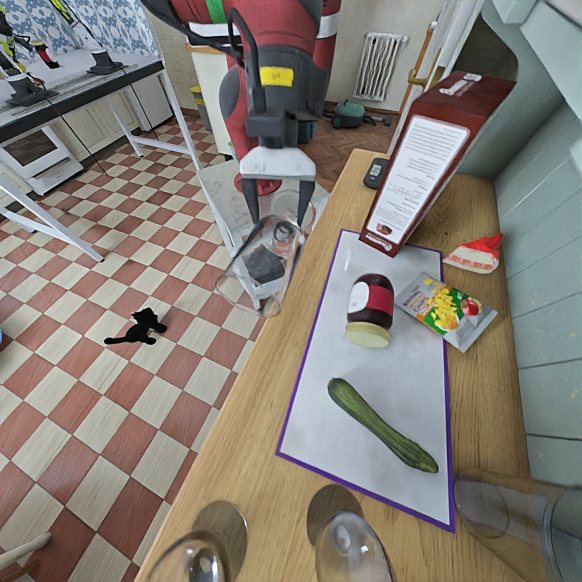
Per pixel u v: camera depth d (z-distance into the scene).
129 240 1.746
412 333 0.409
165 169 2.287
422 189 0.362
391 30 2.358
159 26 2.274
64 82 1.215
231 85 0.530
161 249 1.689
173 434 1.055
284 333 0.415
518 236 0.482
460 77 0.349
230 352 1.261
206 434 1.053
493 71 1.086
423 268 0.488
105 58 1.269
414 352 0.391
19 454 1.018
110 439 1.048
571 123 0.448
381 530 0.276
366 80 2.770
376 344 0.368
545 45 0.161
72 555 0.847
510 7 0.208
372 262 0.499
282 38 0.208
